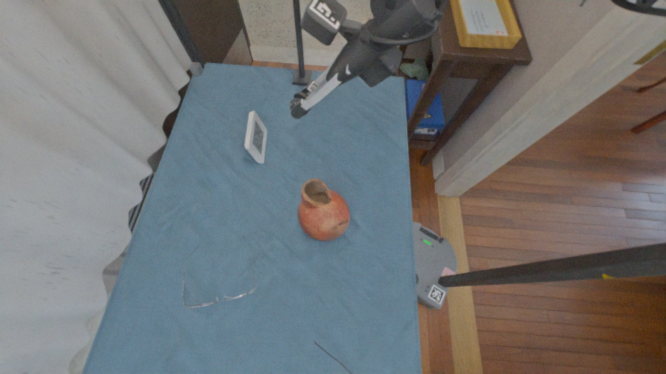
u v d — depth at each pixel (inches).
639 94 71.99
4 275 15.85
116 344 21.12
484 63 34.53
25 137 15.90
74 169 19.14
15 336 16.54
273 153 28.54
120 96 22.39
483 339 47.38
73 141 19.59
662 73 75.47
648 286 51.79
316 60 73.76
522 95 34.26
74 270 20.59
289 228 25.27
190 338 21.42
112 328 21.56
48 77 17.59
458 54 31.84
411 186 59.13
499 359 46.19
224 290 22.93
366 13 82.67
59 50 17.32
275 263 23.95
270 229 25.19
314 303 22.70
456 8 33.64
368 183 27.40
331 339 21.65
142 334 21.45
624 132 66.70
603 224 56.70
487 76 36.32
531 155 63.23
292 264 23.95
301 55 29.36
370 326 22.11
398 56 13.62
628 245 55.01
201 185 26.82
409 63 62.48
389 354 21.33
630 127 67.39
